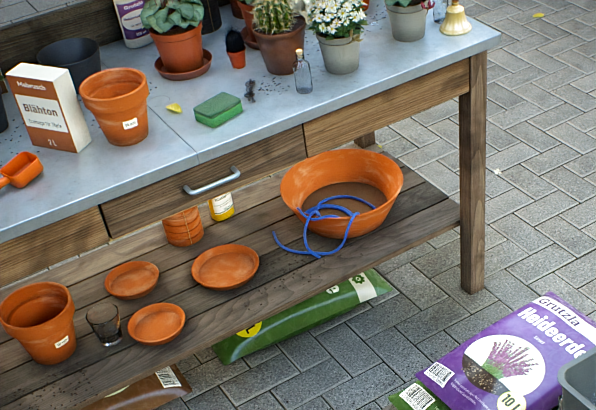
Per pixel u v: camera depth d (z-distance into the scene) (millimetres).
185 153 1943
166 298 2530
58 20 2263
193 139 1984
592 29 4107
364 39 2281
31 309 2377
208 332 2411
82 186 1878
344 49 2100
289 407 2544
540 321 2227
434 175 3339
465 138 2464
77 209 1854
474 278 2795
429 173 3351
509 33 4138
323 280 2535
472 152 2476
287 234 2704
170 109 2090
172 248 2695
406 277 2923
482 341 2203
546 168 3321
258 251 2654
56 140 1972
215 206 2736
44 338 2275
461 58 2222
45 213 1819
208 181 2038
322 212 2721
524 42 4062
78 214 1901
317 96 2084
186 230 2663
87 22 2307
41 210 1824
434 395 2225
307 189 2795
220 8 2484
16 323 2341
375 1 2444
